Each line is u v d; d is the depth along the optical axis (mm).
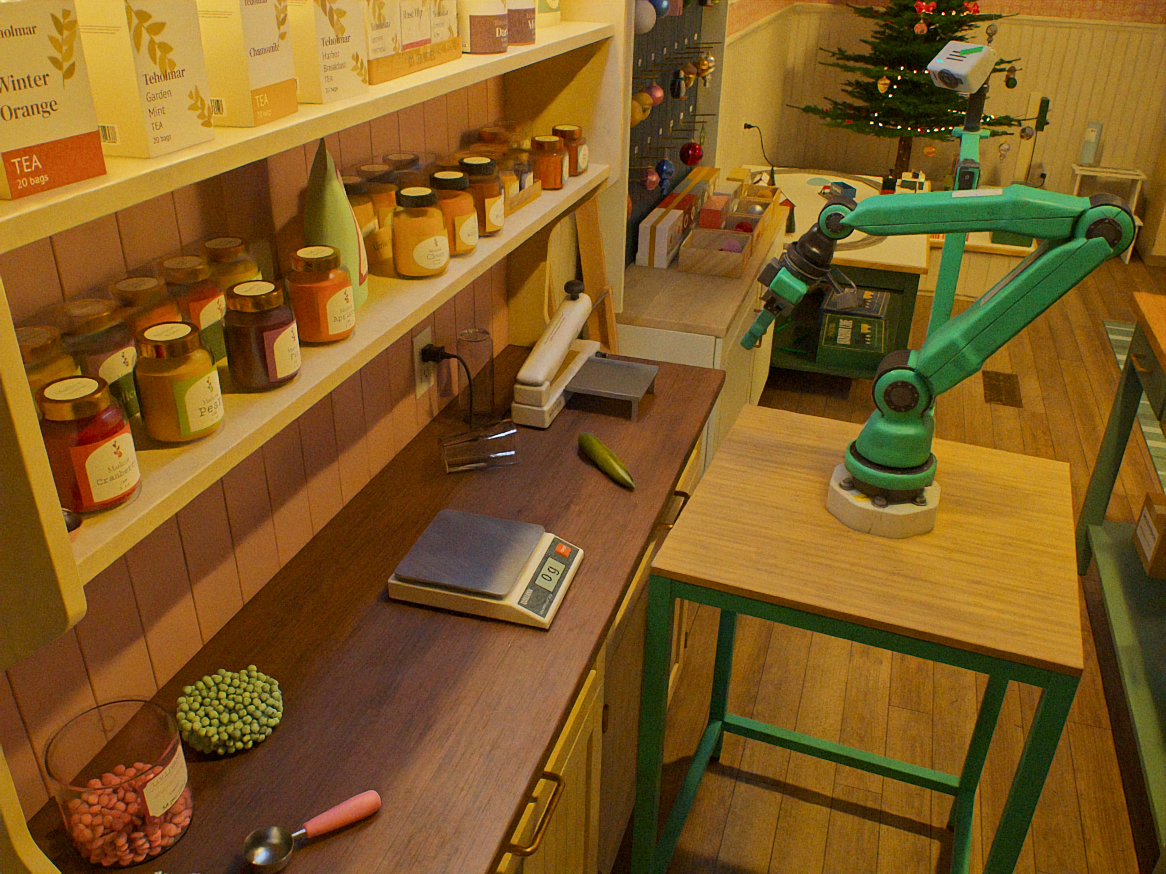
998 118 5445
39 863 916
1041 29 5772
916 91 5249
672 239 3020
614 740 1786
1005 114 6036
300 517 1458
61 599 704
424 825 1034
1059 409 4025
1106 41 5695
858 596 1375
